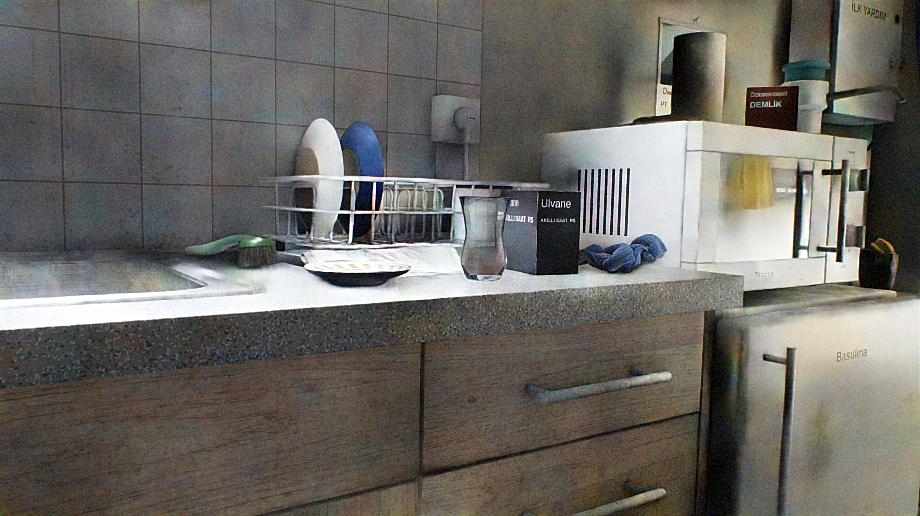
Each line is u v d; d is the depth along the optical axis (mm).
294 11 1159
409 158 1299
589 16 1524
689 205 1067
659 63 1649
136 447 566
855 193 1290
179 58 1068
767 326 978
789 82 1683
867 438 1157
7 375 479
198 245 1013
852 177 1251
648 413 901
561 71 1494
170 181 1076
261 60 1136
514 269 907
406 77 1282
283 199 1175
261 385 619
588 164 1236
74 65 993
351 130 1062
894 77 1991
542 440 805
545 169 1328
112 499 560
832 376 1081
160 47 1052
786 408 949
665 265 1107
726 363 977
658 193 1114
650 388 899
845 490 1131
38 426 527
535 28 1447
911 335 1211
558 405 814
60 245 1002
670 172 1093
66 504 542
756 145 1117
